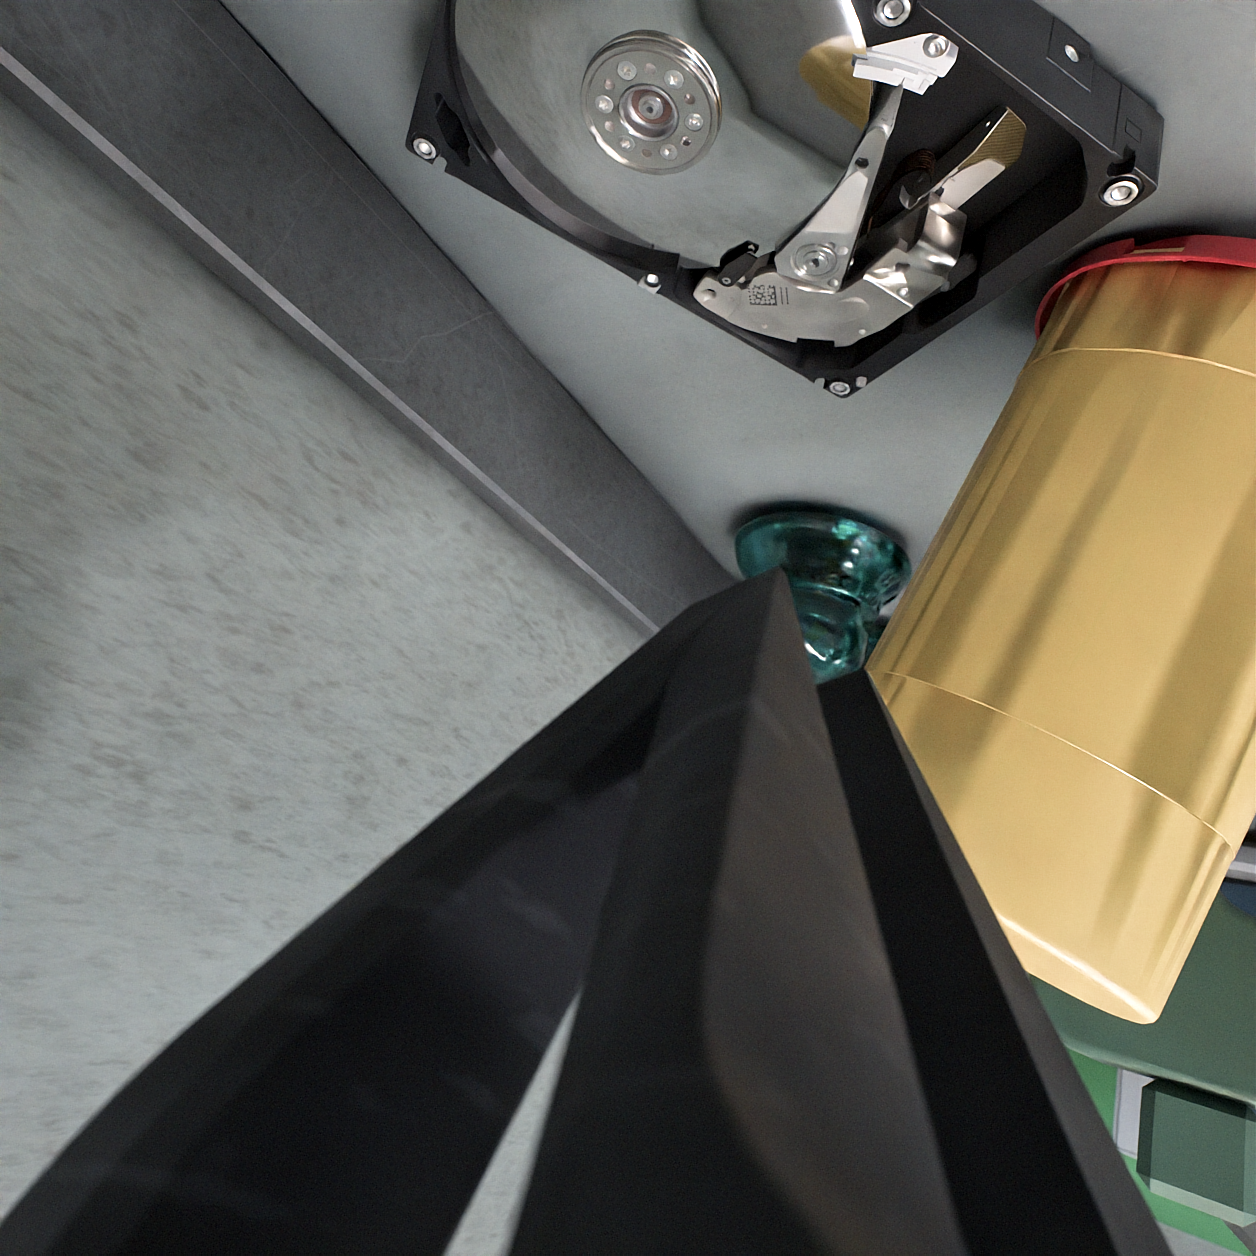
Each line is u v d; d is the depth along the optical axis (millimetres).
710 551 447
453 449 298
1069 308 215
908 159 203
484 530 333
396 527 298
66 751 216
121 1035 229
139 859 232
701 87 183
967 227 219
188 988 244
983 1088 58
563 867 57
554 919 56
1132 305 202
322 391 272
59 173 210
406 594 303
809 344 261
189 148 219
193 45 219
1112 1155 61
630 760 63
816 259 221
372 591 291
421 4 210
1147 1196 947
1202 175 194
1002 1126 56
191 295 237
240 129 230
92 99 201
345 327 260
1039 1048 60
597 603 394
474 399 305
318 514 273
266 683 260
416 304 282
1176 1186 248
